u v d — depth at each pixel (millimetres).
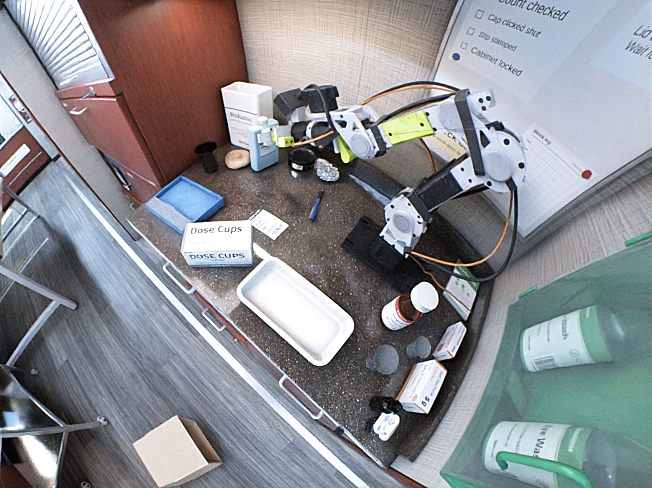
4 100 1344
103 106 440
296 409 1212
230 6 260
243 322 484
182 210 594
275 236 535
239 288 479
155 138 521
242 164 618
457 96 101
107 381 1447
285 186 585
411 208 301
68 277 1815
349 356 425
